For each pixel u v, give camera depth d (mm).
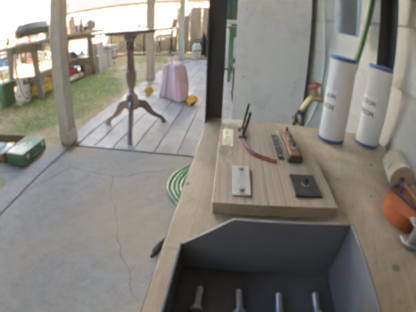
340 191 386
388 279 224
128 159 1579
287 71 1371
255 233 226
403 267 234
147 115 2239
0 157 1441
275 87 1423
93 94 2899
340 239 219
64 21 1383
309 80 1436
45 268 814
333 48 997
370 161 478
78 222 1067
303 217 334
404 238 269
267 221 219
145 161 1565
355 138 563
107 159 1570
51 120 2173
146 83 3293
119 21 6083
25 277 752
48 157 1562
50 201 1174
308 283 235
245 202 334
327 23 1068
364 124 524
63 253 898
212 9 533
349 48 825
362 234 297
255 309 212
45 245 917
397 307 186
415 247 251
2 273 734
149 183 1367
